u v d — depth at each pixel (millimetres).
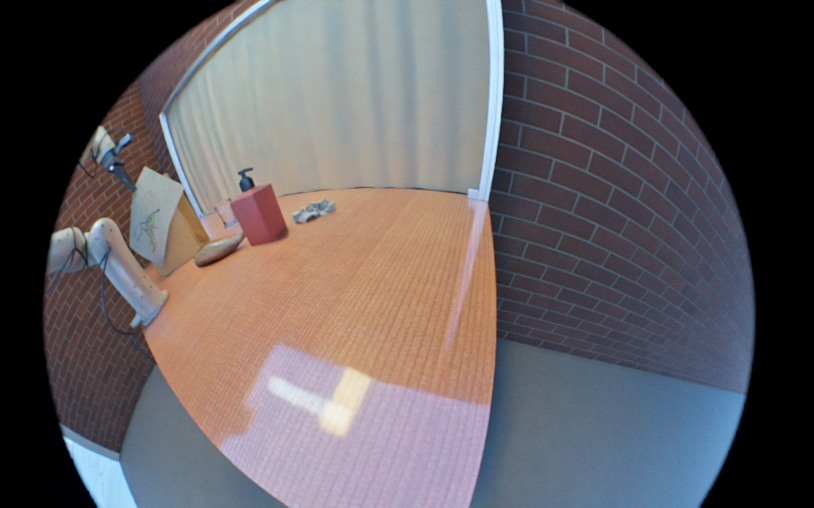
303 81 292
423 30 143
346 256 322
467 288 262
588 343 804
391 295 260
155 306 278
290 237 393
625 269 449
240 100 315
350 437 156
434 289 263
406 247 329
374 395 180
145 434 560
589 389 781
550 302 730
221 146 477
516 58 156
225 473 591
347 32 155
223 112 340
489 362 194
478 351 203
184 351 214
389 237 353
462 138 390
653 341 556
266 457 138
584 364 878
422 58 221
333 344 217
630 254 400
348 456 145
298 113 388
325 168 550
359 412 170
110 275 132
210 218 753
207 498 465
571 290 640
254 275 316
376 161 499
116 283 154
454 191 525
